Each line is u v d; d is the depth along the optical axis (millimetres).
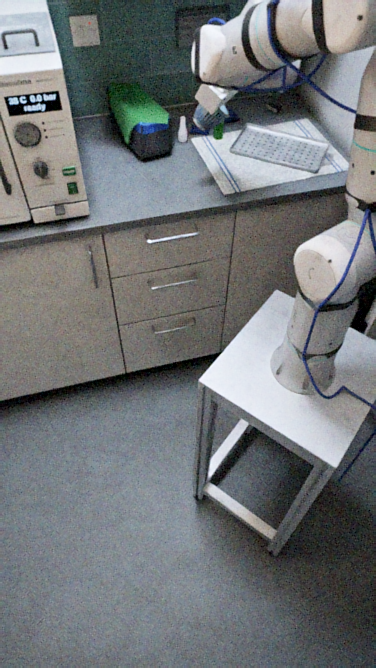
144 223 1393
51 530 1721
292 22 701
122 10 1493
